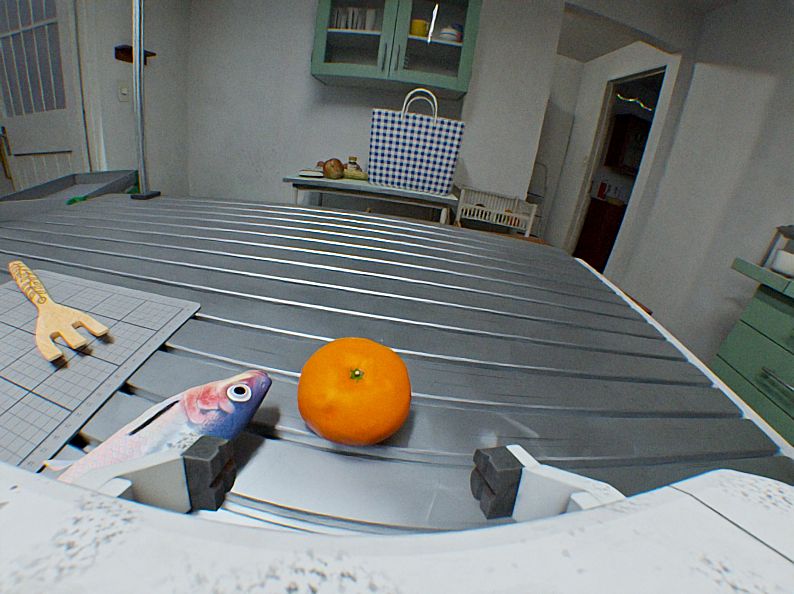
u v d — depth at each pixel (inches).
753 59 34.14
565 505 2.45
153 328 9.12
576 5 47.74
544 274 19.40
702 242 49.71
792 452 6.49
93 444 5.38
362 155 70.47
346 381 6.31
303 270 14.93
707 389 9.61
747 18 33.57
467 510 5.53
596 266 123.59
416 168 50.58
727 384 27.21
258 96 64.57
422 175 51.07
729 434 7.29
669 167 59.31
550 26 51.14
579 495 2.24
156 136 58.43
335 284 14.03
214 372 8.11
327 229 21.38
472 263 19.02
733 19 36.30
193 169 74.01
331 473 6.06
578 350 11.53
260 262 15.16
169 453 2.68
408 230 23.73
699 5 40.77
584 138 100.78
